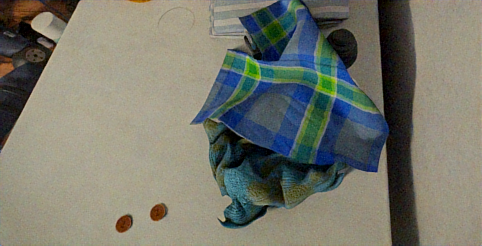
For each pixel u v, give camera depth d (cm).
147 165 45.3
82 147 47.2
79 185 44.5
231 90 49.8
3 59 102.1
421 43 43.4
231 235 40.2
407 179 47.1
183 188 43.4
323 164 39.8
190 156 45.5
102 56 55.0
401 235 48.9
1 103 68.2
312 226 40.1
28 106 51.1
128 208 42.6
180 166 44.9
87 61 54.7
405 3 53.0
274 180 39.0
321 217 40.6
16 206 43.7
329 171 38.5
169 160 45.4
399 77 54.7
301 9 46.4
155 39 56.0
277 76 48.5
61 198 43.8
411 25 48.8
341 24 54.9
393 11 61.9
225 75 51.3
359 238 39.2
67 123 49.2
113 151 46.6
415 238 42.1
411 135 46.1
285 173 38.7
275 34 51.4
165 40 55.7
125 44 55.9
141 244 40.4
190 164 44.9
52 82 53.1
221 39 55.1
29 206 43.6
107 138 47.6
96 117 49.4
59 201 43.6
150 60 53.9
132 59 54.2
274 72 48.6
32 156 47.0
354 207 40.9
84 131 48.4
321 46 41.8
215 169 41.4
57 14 110.0
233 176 37.7
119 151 46.5
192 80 51.5
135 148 46.6
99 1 61.3
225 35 54.0
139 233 41.0
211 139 42.7
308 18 44.3
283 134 40.7
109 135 47.8
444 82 34.7
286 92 44.1
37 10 111.5
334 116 42.1
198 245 39.9
